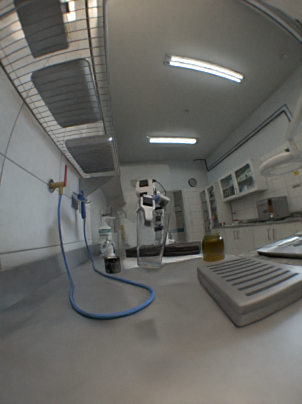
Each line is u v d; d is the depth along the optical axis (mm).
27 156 293
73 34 342
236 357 75
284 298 117
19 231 258
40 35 89
